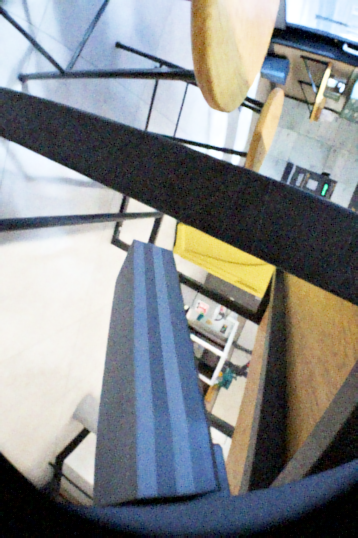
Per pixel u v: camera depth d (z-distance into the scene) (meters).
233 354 4.673
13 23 0.419
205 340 4.048
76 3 0.712
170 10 1.124
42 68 0.716
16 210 0.830
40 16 0.633
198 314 4.263
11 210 0.812
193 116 1.806
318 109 3.031
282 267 0.129
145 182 0.151
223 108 0.395
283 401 0.354
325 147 3.687
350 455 0.127
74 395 1.724
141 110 1.250
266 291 1.177
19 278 0.944
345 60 2.391
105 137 0.158
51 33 0.690
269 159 3.982
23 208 0.854
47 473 1.723
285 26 2.492
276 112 0.925
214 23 0.264
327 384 0.257
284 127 3.861
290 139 3.848
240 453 0.463
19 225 0.586
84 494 1.579
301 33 2.493
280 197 0.126
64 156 0.171
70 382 1.606
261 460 0.252
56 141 0.173
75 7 0.716
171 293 0.066
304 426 0.261
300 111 3.760
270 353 0.466
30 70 0.685
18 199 0.823
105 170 0.160
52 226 0.690
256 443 0.272
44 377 1.315
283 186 0.125
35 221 0.630
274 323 0.593
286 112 3.830
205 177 0.138
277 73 2.824
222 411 3.337
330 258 0.120
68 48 0.765
